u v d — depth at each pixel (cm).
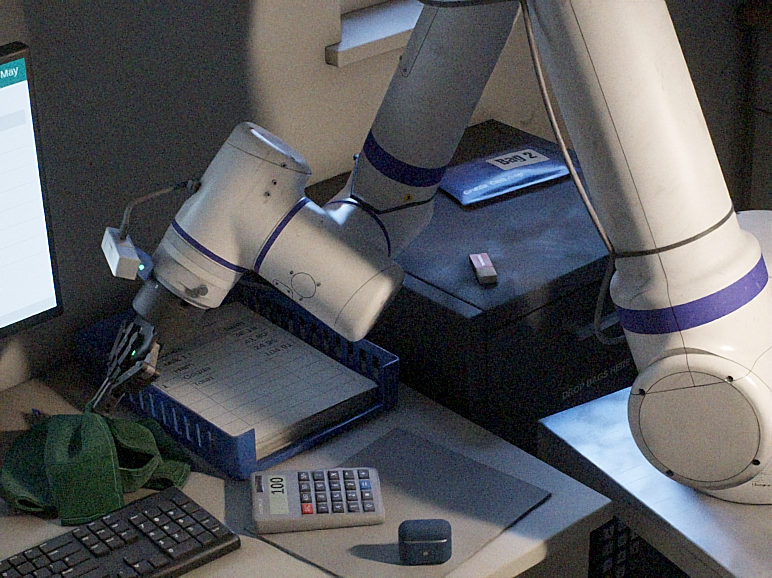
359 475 193.5
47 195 195.0
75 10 205.0
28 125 189.8
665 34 159.3
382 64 241.7
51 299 200.2
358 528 187.1
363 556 182.6
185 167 224.7
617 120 159.6
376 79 241.9
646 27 157.6
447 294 209.8
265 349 217.8
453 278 213.4
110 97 212.9
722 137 301.6
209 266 187.7
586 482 200.9
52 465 191.1
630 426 171.6
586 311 218.9
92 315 222.7
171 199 225.0
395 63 243.3
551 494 192.3
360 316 184.7
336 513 187.1
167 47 216.1
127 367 192.9
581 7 156.1
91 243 218.7
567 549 193.2
